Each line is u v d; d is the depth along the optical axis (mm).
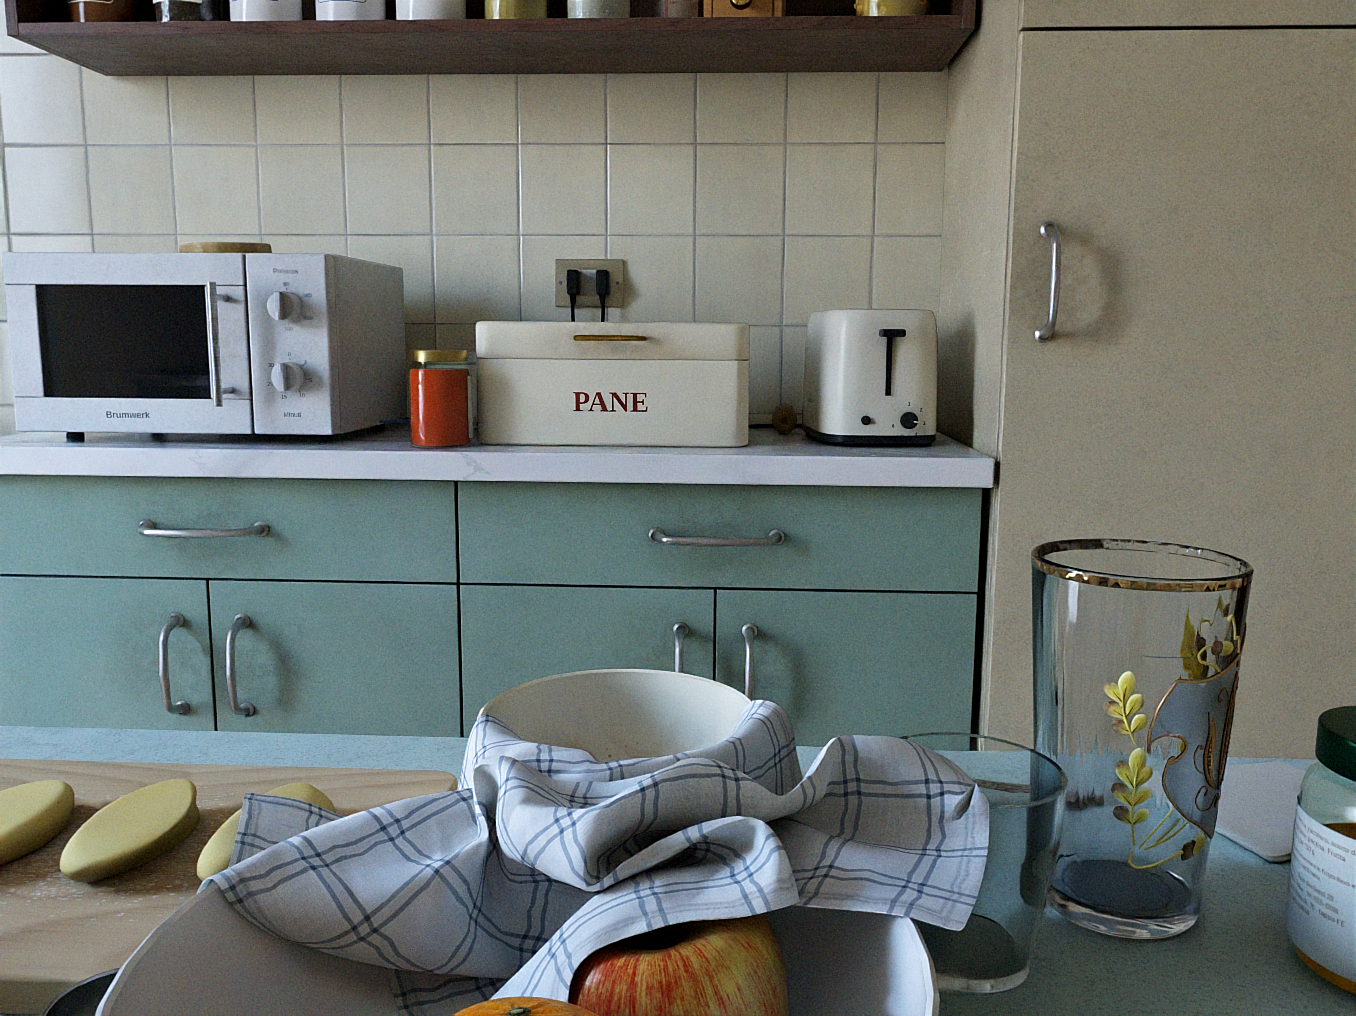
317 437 1537
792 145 1791
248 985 349
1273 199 1309
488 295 1853
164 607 1490
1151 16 1286
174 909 444
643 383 1472
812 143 1789
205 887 356
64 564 1488
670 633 1458
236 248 1629
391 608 1473
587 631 1463
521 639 1470
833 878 354
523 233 1834
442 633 1474
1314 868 420
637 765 468
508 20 1535
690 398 1472
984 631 1439
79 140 1850
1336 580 1372
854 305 1823
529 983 330
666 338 1462
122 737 674
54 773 579
